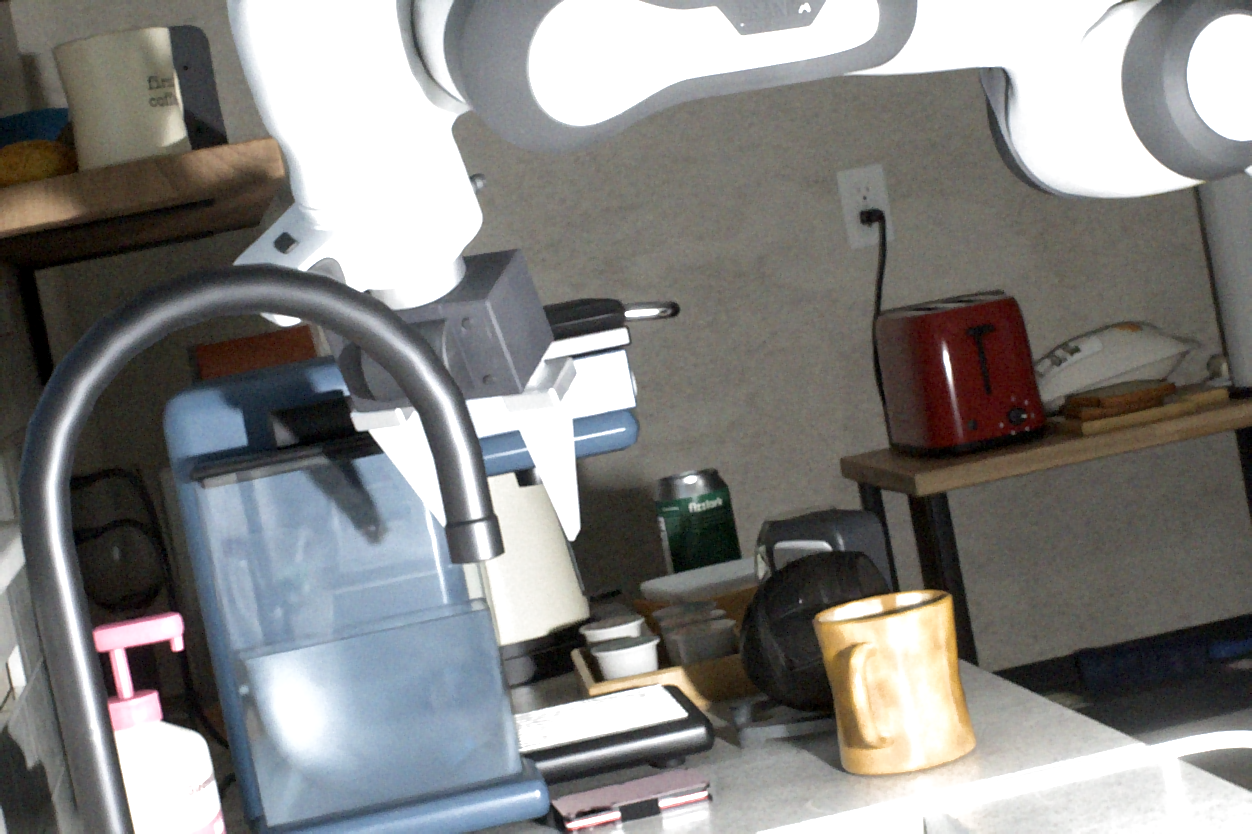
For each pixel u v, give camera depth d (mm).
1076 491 3823
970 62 1464
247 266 1203
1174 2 1437
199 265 3621
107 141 1846
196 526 1627
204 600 1634
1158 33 1424
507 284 1392
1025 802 1414
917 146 3769
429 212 1352
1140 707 3422
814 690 1662
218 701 2370
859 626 1531
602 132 1296
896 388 3575
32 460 1187
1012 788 992
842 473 3769
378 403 1428
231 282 1196
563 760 1666
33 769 1702
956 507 3797
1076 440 3384
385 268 1355
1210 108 1414
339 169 1336
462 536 1216
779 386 3751
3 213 1795
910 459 3540
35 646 1896
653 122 3710
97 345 1188
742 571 2241
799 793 1542
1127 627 3842
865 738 1506
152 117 1853
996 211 3790
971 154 3781
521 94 1263
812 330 3755
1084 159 1496
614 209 3706
